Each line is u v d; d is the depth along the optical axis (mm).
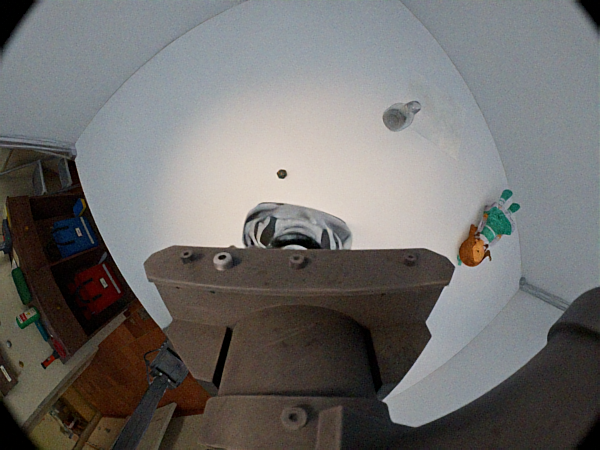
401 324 79
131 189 458
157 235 484
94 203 447
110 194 451
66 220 813
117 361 1304
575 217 273
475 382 466
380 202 517
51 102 195
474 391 437
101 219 458
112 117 413
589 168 173
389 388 58
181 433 1121
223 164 474
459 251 539
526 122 344
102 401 1418
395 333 75
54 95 190
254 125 466
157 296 508
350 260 69
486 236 490
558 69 134
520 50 209
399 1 416
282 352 54
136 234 477
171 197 474
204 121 453
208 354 64
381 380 57
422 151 506
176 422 1292
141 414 211
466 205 541
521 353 403
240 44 423
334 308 72
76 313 731
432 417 457
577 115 150
